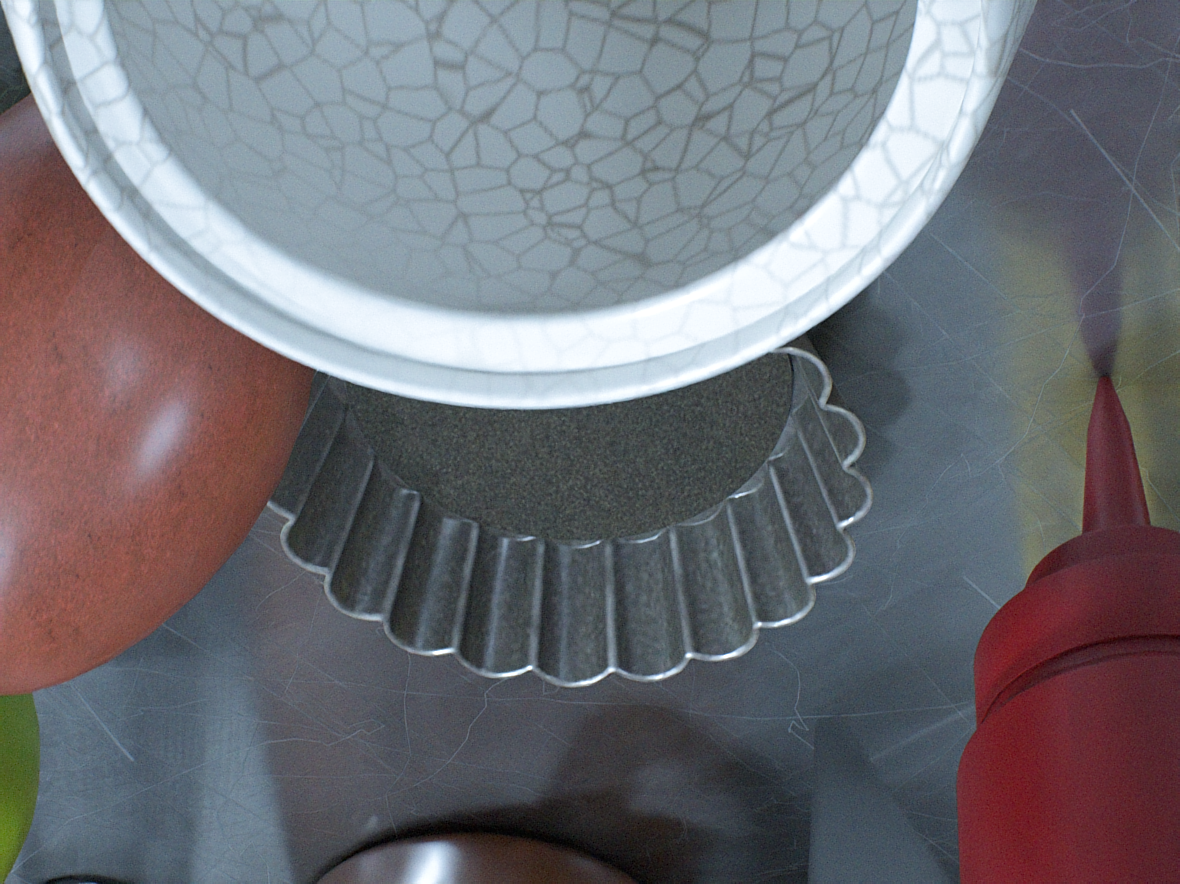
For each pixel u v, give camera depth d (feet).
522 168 1.010
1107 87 1.191
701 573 1.450
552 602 1.469
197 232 0.857
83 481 1.081
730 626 1.441
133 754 1.674
